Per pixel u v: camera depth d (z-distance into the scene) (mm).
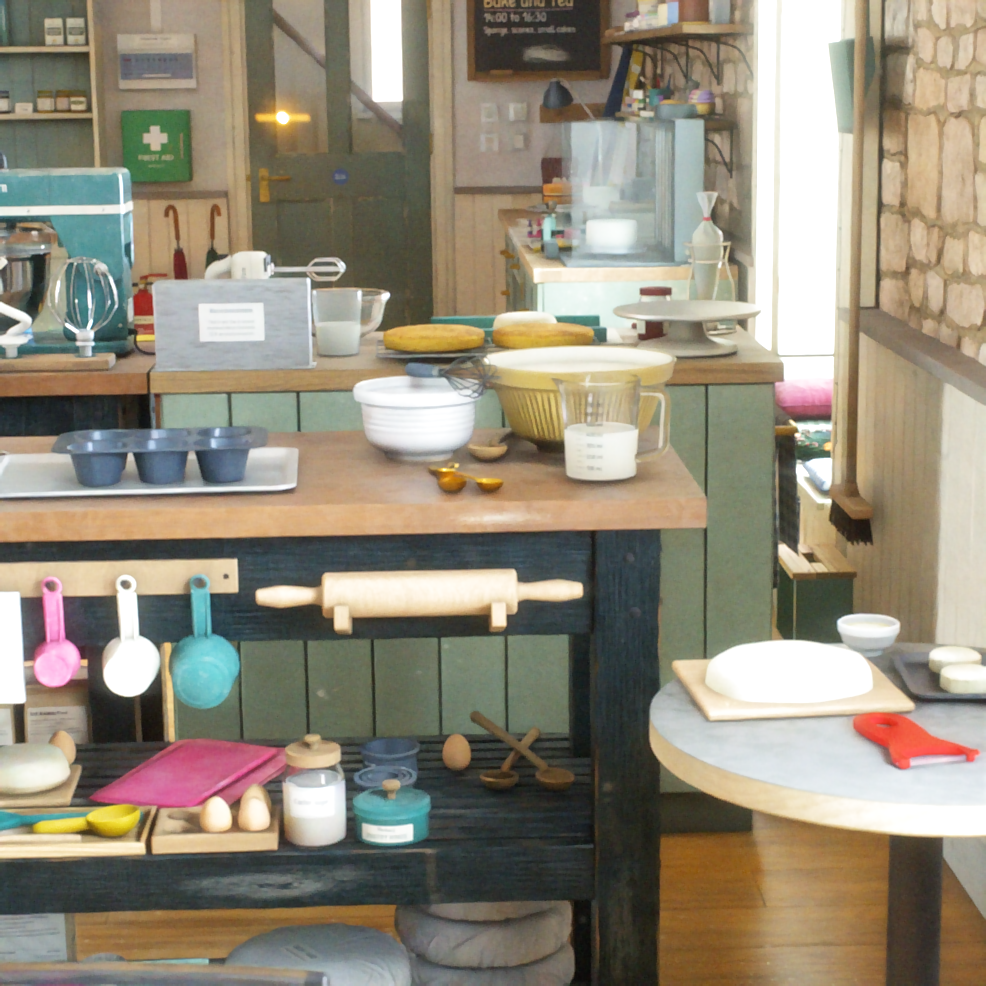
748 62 6795
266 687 4142
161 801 3081
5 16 9761
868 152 4863
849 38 4766
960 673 2444
